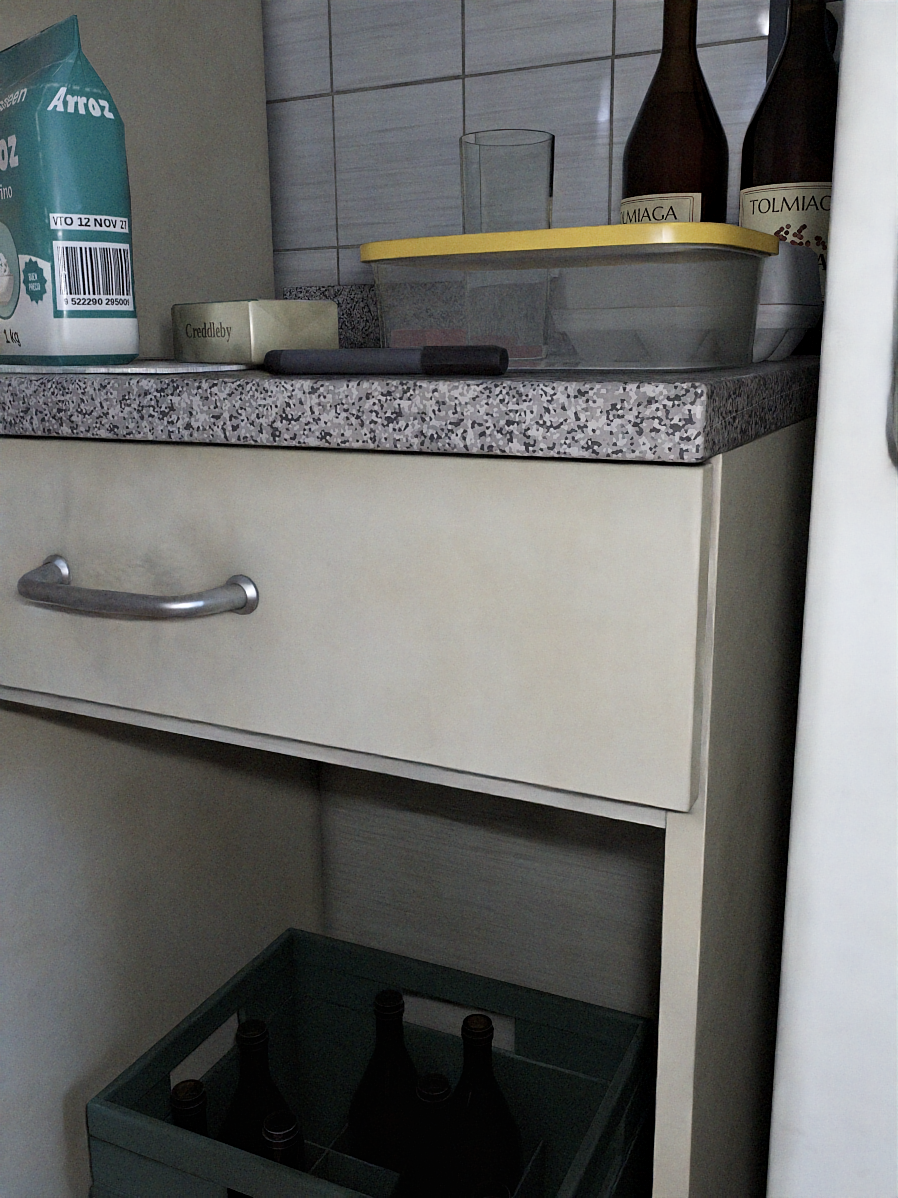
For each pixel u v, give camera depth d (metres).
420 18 1.059
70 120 0.614
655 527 0.447
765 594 0.559
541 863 1.162
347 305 1.125
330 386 0.479
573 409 0.430
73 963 0.951
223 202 1.095
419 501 0.495
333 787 1.270
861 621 0.353
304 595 0.536
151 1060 0.953
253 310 0.615
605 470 0.452
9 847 0.875
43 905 0.914
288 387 0.489
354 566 0.519
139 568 0.582
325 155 1.137
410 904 1.254
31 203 0.618
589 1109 1.041
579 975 1.169
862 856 0.369
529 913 1.182
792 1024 0.396
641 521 0.449
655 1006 1.135
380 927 1.282
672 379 0.437
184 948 1.085
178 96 1.024
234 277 1.121
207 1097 1.041
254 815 1.169
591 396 0.426
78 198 0.623
